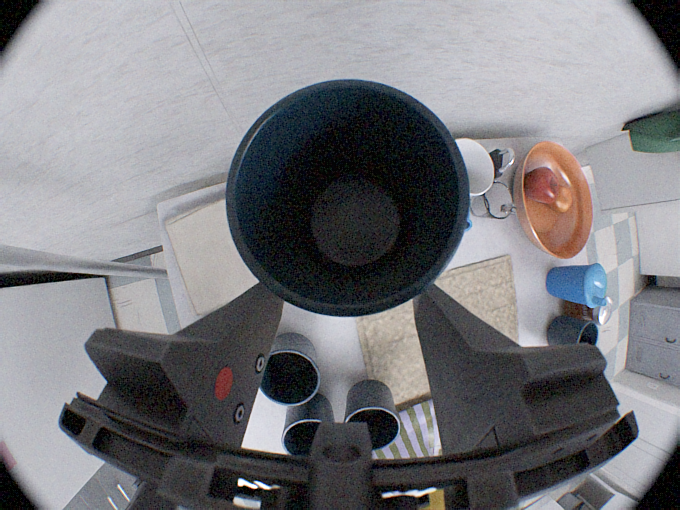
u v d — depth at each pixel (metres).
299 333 0.440
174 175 0.406
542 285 0.483
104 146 0.238
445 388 0.086
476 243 0.467
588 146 0.728
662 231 1.124
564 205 0.436
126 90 0.173
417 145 0.104
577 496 1.374
